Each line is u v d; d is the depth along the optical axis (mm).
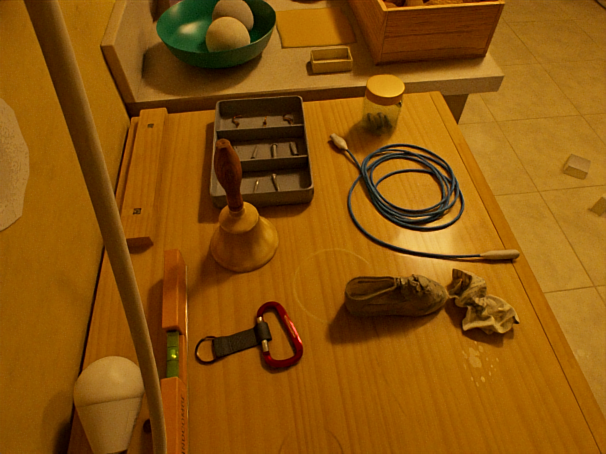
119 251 111
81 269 446
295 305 444
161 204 529
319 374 400
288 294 452
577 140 1898
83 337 434
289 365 402
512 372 399
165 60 708
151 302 447
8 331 316
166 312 397
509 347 414
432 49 681
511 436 365
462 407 381
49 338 371
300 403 384
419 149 585
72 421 393
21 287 339
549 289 1442
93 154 91
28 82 378
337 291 454
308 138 601
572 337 1336
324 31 757
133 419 351
